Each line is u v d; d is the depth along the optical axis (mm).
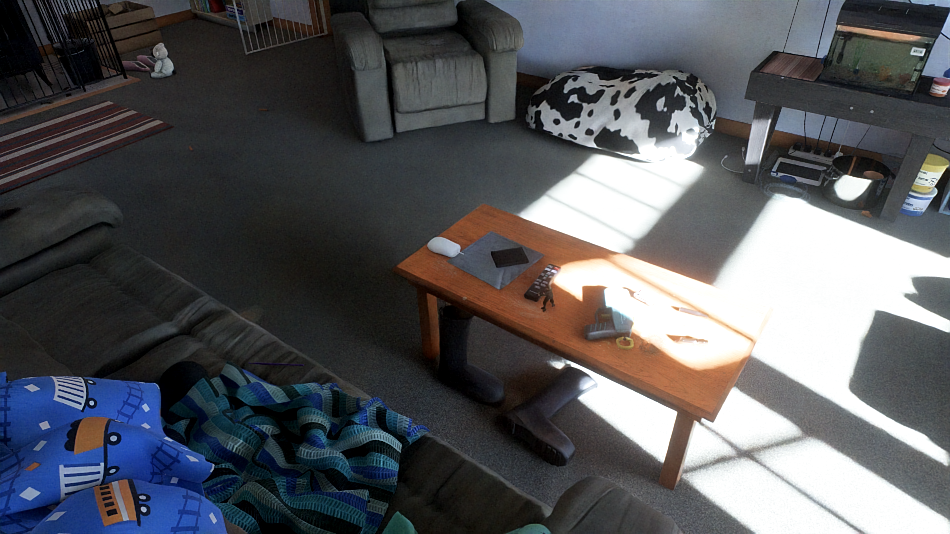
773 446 1869
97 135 3806
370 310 2420
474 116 3705
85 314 1706
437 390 2078
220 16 5709
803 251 2678
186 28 5726
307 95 4292
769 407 1990
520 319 1745
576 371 2025
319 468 1233
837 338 2240
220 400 1347
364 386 2099
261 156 3537
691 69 3594
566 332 1698
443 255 2005
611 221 2904
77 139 3764
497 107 3717
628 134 3306
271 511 1114
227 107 4145
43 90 4446
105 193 3224
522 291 1847
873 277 2522
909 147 2659
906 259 2616
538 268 1938
